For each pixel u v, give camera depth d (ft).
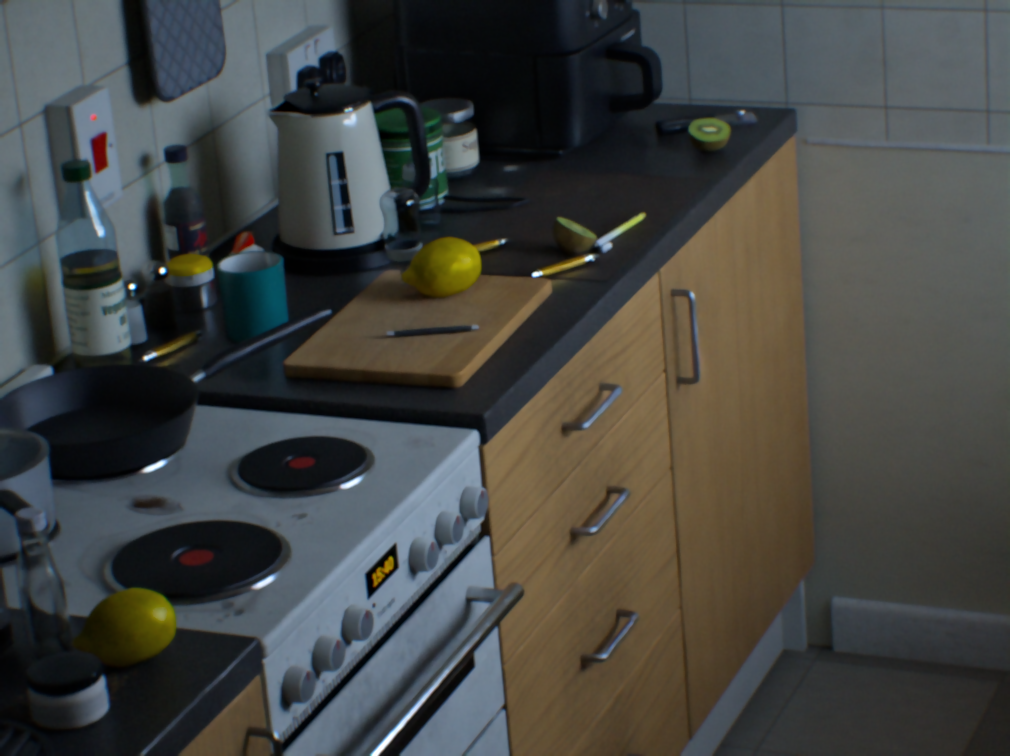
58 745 8.894
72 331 11.693
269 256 12.021
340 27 14.126
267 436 11.122
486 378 11.386
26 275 11.703
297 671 9.691
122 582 9.955
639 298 12.548
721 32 14.405
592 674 12.359
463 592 10.995
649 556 12.909
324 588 9.897
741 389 13.923
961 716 14.677
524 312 11.909
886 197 14.400
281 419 11.268
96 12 12.046
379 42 14.538
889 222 14.444
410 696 10.244
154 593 9.336
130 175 12.397
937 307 14.518
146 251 12.568
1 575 9.411
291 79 13.450
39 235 11.770
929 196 14.312
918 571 15.116
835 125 14.360
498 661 11.363
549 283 12.168
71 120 11.708
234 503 10.565
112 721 9.010
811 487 15.170
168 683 9.215
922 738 14.503
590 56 13.742
